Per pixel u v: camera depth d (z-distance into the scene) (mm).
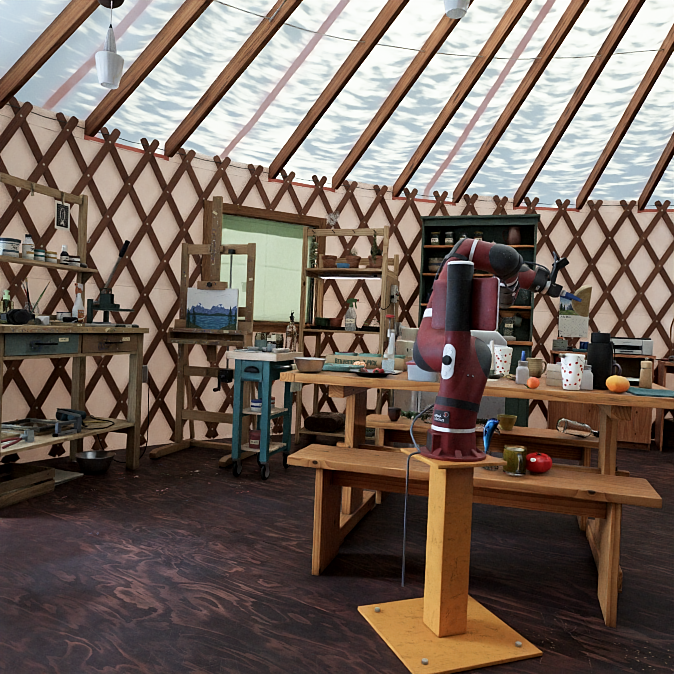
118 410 4315
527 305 5285
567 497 2005
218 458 4199
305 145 4848
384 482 2325
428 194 5688
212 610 1983
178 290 4616
